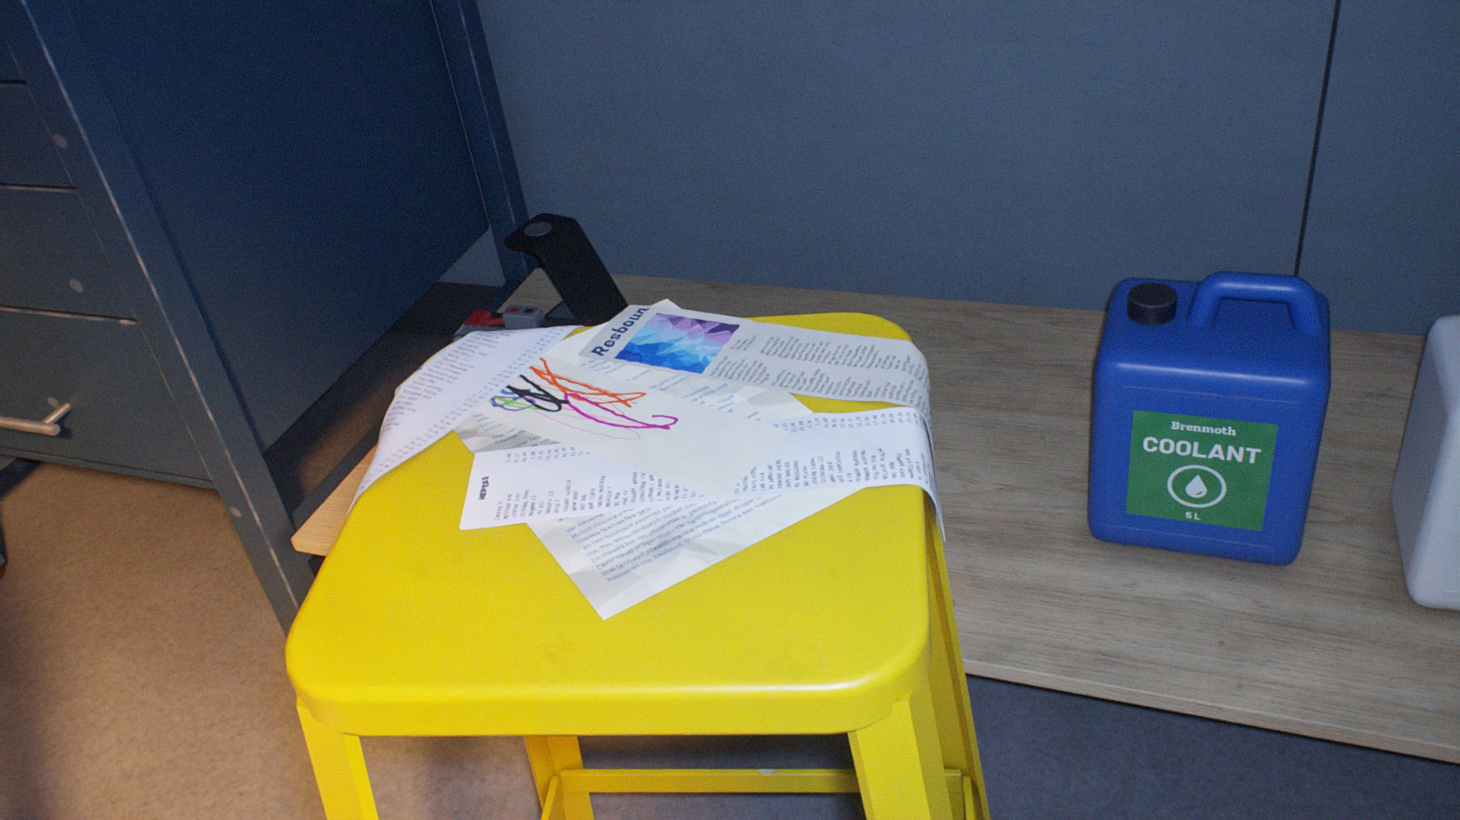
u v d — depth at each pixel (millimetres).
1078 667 1070
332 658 526
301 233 1395
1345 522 1167
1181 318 1094
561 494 593
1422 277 1407
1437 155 1326
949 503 1261
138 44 1163
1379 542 1141
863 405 620
